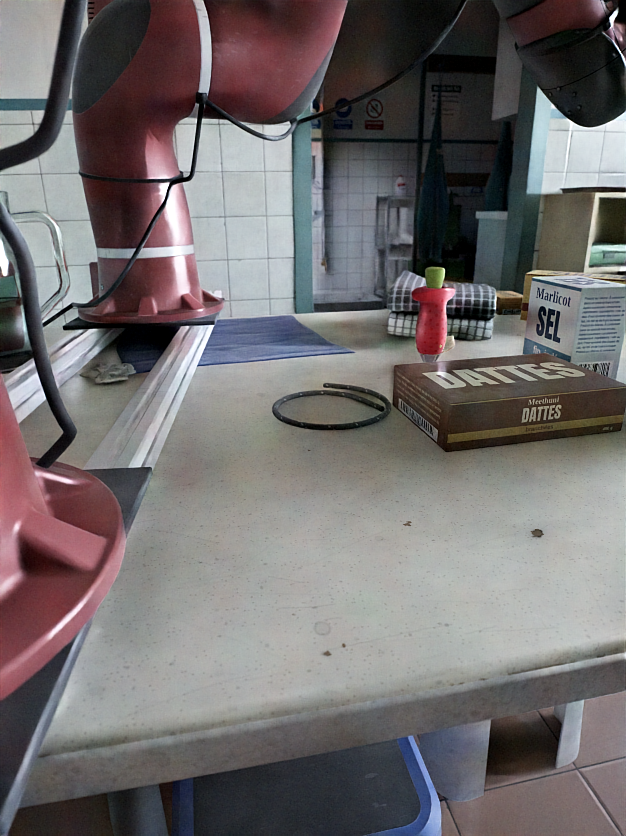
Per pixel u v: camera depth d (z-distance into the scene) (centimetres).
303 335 79.1
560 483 36.5
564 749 93.3
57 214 183.9
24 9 162.7
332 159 506.2
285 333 80.8
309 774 50.4
